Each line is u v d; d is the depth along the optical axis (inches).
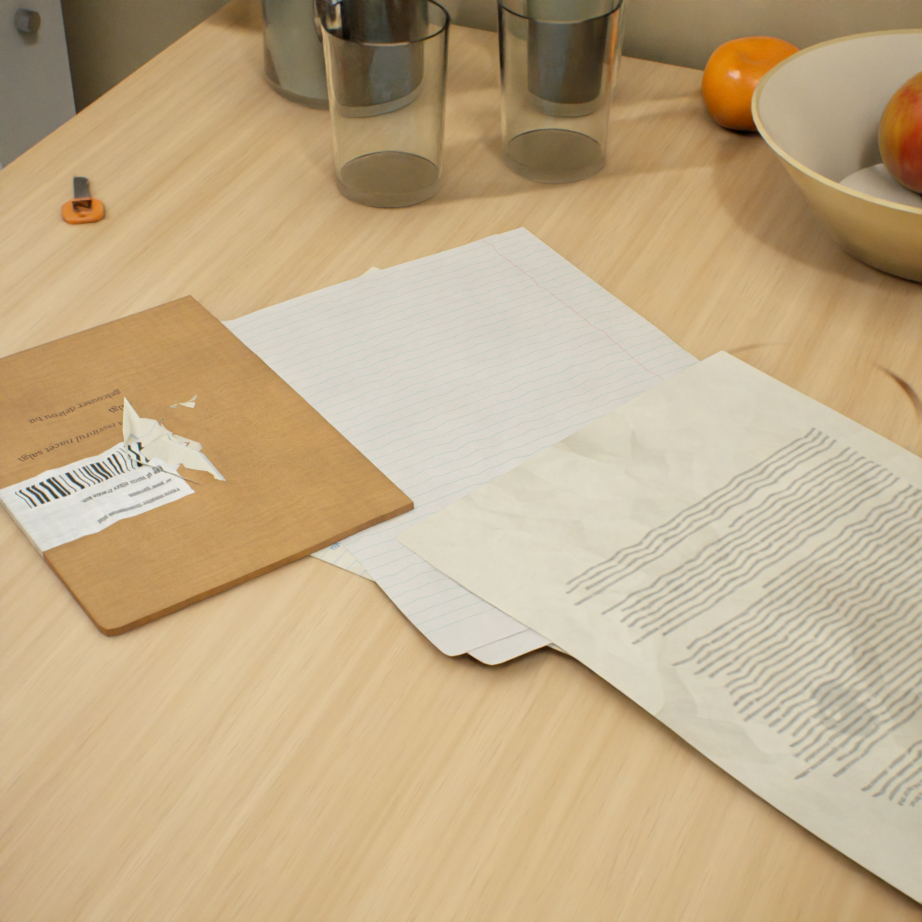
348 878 25.04
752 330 36.07
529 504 31.44
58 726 27.35
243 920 24.46
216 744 27.06
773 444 32.82
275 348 35.42
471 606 29.34
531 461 32.43
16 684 28.07
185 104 44.06
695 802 26.15
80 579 29.79
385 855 25.36
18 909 24.61
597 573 29.92
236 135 42.76
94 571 29.95
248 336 35.79
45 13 51.46
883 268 37.47
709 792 26.30
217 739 27.14
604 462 32.39
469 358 35.10
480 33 47.37
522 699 27.81
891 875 24.80
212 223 39.45
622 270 37.89
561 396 34.09
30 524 30.93
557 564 30.13
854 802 26.09
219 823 25.83
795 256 38.35
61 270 37.88
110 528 30.85
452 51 46.49
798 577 29.97
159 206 40.05
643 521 31.08
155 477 31.94
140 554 30.30
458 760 26.80
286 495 31.52
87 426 33.19
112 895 24.80
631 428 33.21
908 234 35.49
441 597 29.54
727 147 42.29
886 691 27.90
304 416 33.34
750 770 26.47
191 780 26.48
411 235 39.04
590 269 37.93
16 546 30.72
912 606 29.48
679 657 28.33
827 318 36.42
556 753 26.91
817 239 38.92
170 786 26.39
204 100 44.23
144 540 30.59
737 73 41.76
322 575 30.13
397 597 29.53
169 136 42.72
